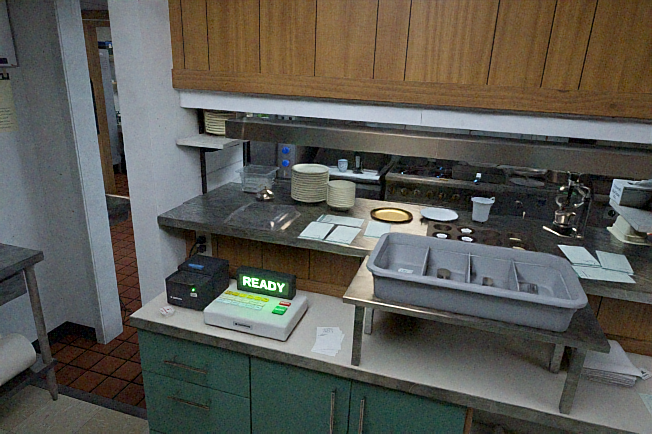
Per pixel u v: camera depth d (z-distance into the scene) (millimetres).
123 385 2492
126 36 1481
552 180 3650
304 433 1493
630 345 1446
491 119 1395
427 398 1306
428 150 1399
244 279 1588
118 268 3850
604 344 1016
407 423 1355
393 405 1350
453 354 1405
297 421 1486
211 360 1517
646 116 1240
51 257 2716
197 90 1639
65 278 2772
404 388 1290
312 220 1673
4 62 2251
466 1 1296
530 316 1056
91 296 2735
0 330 2462
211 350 1503
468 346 1449
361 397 1376
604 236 1639
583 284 1269
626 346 1451
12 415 2255
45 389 2437
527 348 1452
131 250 4216
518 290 1090
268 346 1405
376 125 4503
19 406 2314
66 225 2630
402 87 1410
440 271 1290
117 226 4791
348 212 1781
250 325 1439
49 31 2235
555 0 1232
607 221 3355
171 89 1651
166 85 1621
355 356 1319
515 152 1325
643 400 1240
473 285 1062
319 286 1729
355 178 3712
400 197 3736
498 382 1288
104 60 6348
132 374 2581
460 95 1366
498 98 1337
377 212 1791
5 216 2401
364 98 1455
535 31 1268
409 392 1318
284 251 1744
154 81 1557
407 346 1435
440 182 3522
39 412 2281
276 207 1804
